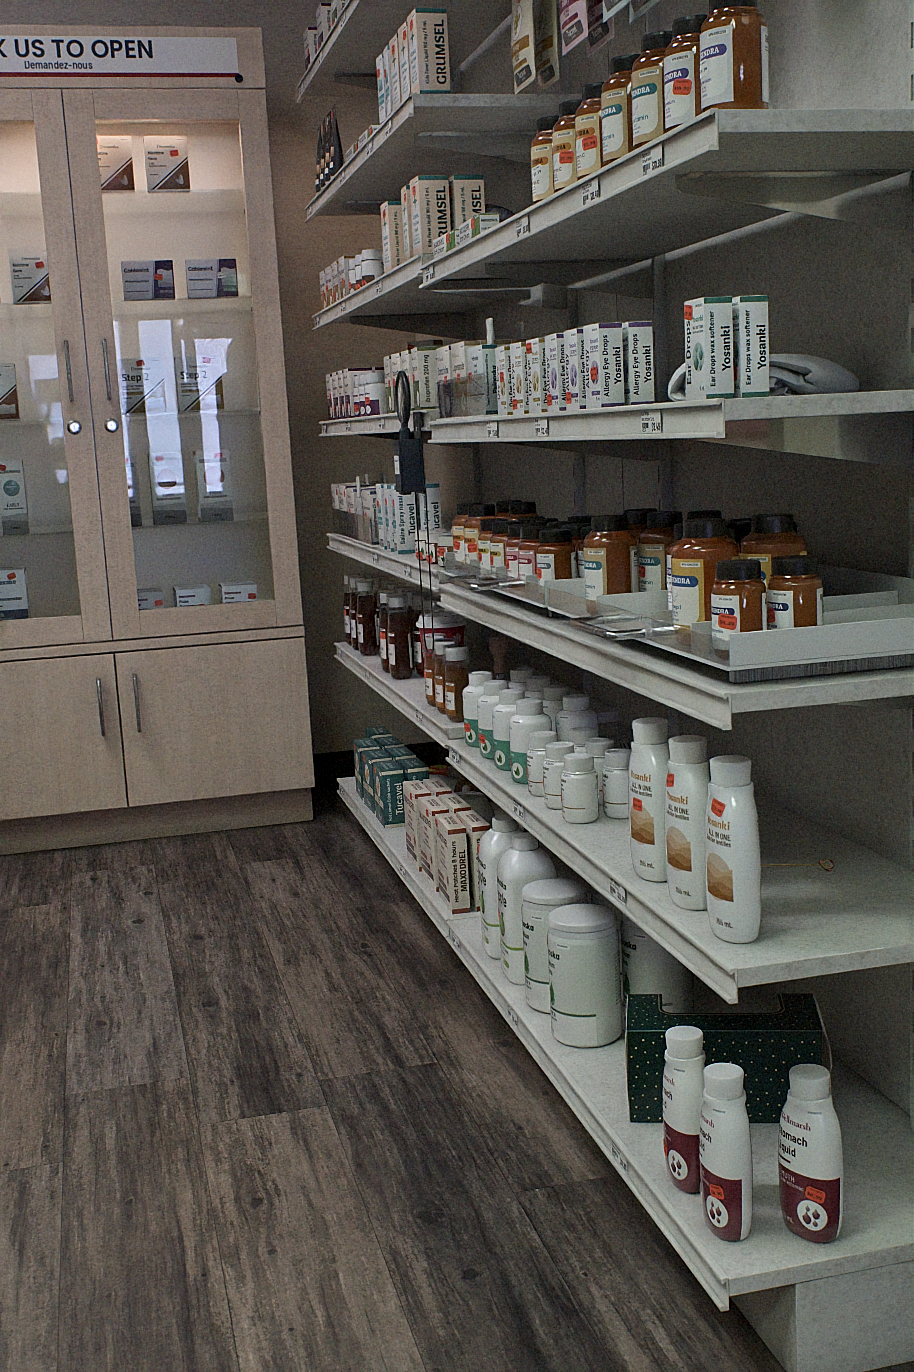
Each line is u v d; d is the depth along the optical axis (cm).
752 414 131.5
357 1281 170.7
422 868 280.0
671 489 229.2
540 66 226.3
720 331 137.1
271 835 364.9
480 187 242.8
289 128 381.6
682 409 139.4
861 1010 184.6
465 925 251.2
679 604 148.2
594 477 263.4
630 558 173.3
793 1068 149.8
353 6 269.9
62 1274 175.4
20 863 351.8
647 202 165.6
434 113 238.5
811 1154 147.7
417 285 266.7
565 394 180.1
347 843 354.1
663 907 158.1
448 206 242.0
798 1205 149.7
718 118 126.7
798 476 187.9
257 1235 181.7
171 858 349.3
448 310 326.1
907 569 164.7
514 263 218.7
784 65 181.6
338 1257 175.9
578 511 269.6
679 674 145.9
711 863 146.5
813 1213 148.7
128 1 367.9
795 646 137.2
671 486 229.1
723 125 126.9
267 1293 169.3
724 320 137.0
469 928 249.5
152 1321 165.0
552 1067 198.7
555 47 220.8
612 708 258.6
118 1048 240.5
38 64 328.4
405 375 242.2
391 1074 225.3
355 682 407.9
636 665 157.7
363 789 336.9
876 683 138.5
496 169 293.2
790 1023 174.9
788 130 128.3
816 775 190.7
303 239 386.7
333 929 292.9
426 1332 160.3
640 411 149.8
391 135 247.0
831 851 175.0
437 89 234.2
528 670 242.5
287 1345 159.3
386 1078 224.0
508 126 251.9
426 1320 162.5
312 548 399.4
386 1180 193.4
